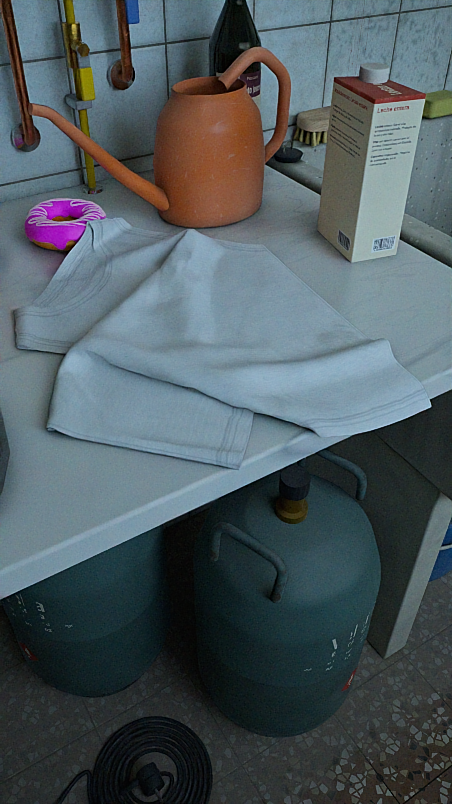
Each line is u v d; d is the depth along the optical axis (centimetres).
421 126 120.2
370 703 125.7
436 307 70.8
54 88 87.6
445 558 139.6
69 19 80.2
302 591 89.8
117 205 90.8
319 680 100.7
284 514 94.2
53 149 92.1
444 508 103.6
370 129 68.3
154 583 110.5
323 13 102.7
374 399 58.6
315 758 118.1
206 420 55.9
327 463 124.7
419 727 122.3
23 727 122.1
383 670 130.8
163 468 52.2
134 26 88.6
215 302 70.9
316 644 93.0
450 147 127.5
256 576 91.2
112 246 80.9
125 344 60.3
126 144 97.5
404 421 98.3
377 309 70.4
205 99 76.9
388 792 113.9
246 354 61.7
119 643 110.6
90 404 57.3
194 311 67.6
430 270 77.0
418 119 69.4
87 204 83.0
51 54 85.1
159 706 125.2
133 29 88.8
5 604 107.1
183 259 74.4
